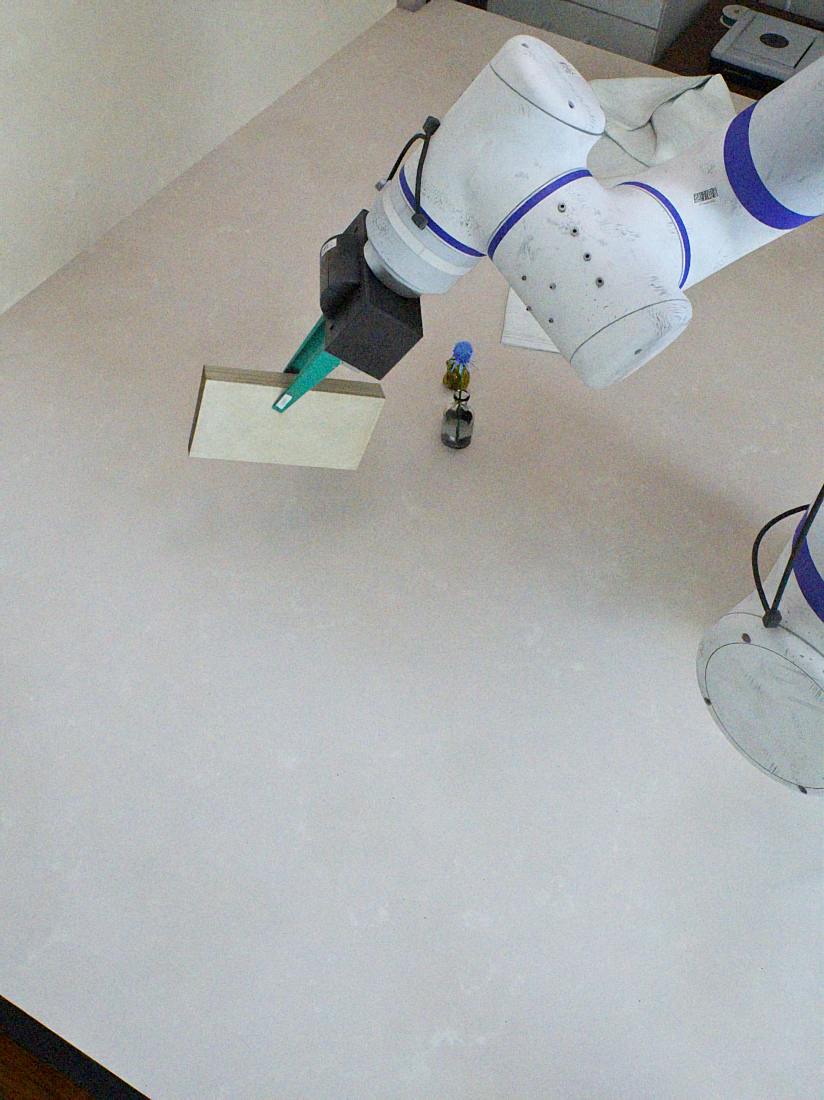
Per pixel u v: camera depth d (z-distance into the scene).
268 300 1.345
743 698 0.801
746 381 1.305
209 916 0.878
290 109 1.612
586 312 0.795
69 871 0.893
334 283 0.900
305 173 1.515
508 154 0.800
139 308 1.323
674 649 1.062
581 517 1.159
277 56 1.580
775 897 0.914
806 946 0.890
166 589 1.071
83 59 1.240
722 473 1.210
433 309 1.353
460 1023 0.838
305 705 1.001
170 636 1.038
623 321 0.786
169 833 0.918
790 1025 0.851
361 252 0.925
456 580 1.098
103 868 0.897
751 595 0.805
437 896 0.898
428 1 1.835
